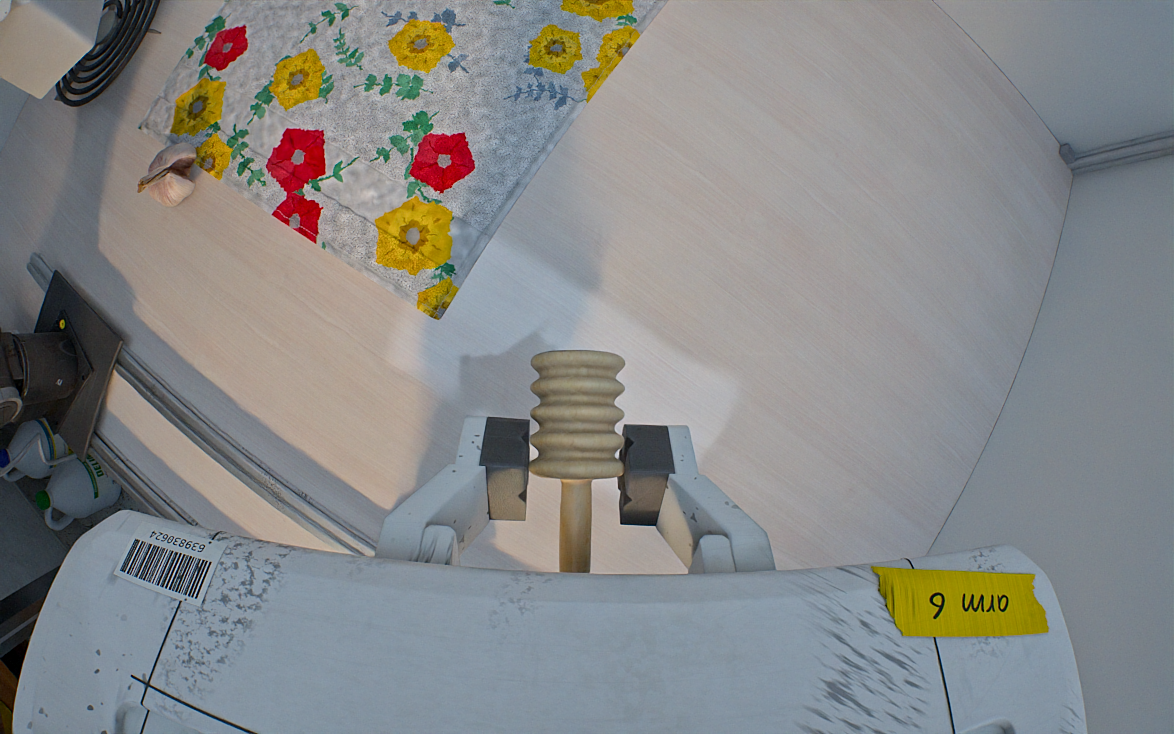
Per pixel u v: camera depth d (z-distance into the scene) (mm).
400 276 434
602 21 433
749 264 463
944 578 84
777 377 472
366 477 446
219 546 82
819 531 486
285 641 71
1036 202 493
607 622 80
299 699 64
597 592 84
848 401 480
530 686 71
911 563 89
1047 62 401
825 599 83
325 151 420
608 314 455
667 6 441
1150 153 338
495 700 69
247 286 425
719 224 458
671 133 449
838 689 70
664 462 120
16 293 390
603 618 80
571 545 118
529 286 448
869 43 460
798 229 465
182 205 412
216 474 432
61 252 397
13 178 376
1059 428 404
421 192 430
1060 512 357
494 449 120
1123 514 281
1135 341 334
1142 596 220
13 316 391
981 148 480
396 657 72
